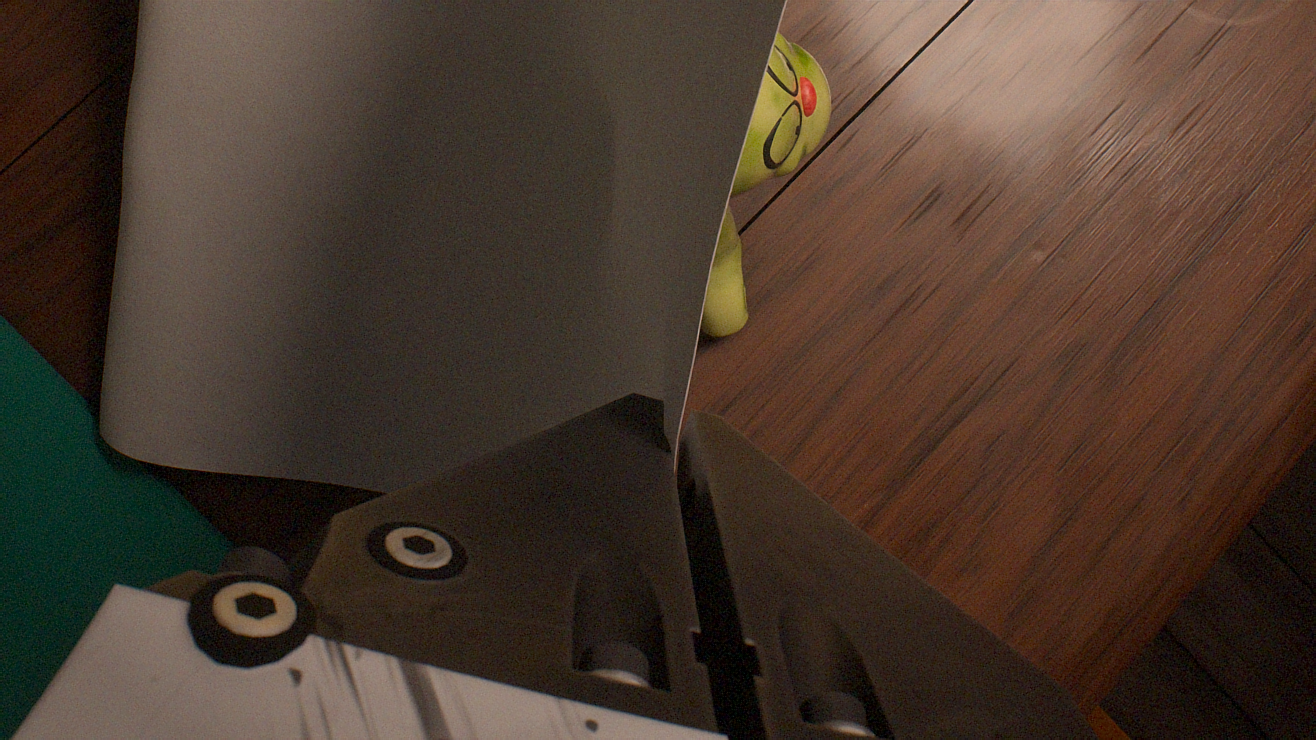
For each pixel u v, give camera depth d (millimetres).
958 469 255
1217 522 260
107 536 236
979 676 91
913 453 256
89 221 255
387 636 73
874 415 257
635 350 173
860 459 255
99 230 255
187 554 237
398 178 231
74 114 260
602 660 78
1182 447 260
